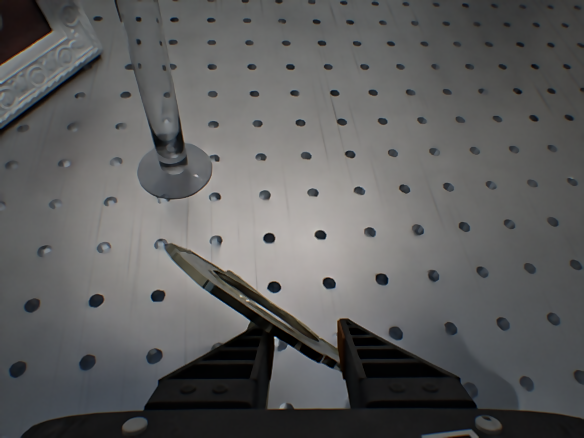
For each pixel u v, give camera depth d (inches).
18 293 13.99
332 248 16.03
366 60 22.69
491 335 14.66
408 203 17.55
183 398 4.55
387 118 20.31
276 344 14.29
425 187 18.12
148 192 16.69
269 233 16.22
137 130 18.45
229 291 6.63
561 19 26.89
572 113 21.77
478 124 20.66
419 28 24.86
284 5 24.93
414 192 17.91
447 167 18.88
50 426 4.08
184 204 16.53
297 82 21.18
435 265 16.02
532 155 19.79
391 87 21.63
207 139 18.52
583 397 13.76
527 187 18.65
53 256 14.83
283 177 17.72
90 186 16.60
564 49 25.01
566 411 13.47
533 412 4.07
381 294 15.15
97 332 13.52
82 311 13.85
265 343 6.19
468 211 17.60
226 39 22.61
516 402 13.48
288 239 16.07
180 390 4.68
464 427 3.81
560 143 20.43
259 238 15.98
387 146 19.27
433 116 20.69
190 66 21.12
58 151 17.42
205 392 4.66
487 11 26.62
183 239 15.67
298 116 19.83
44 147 17.47
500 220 17.49
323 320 14.42
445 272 15.89
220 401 4.48
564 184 18.95
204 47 22.06
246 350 5.94
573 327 15.11
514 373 14.00
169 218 16.11
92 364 13.41
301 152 18.59
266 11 24.41
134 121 18.72
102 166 17.19
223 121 19.22
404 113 20.62
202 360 5.56
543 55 24.46
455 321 14.83
